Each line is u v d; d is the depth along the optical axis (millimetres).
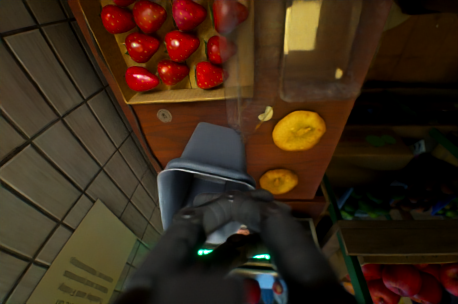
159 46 227
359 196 816
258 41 221
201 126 296
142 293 52
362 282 350
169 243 73
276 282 557
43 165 201
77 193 246
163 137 349
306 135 300
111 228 307
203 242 97
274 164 375
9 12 158
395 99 845
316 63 232
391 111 928
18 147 175
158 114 309
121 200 337
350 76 239
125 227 344
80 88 249
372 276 427
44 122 202
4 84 161
